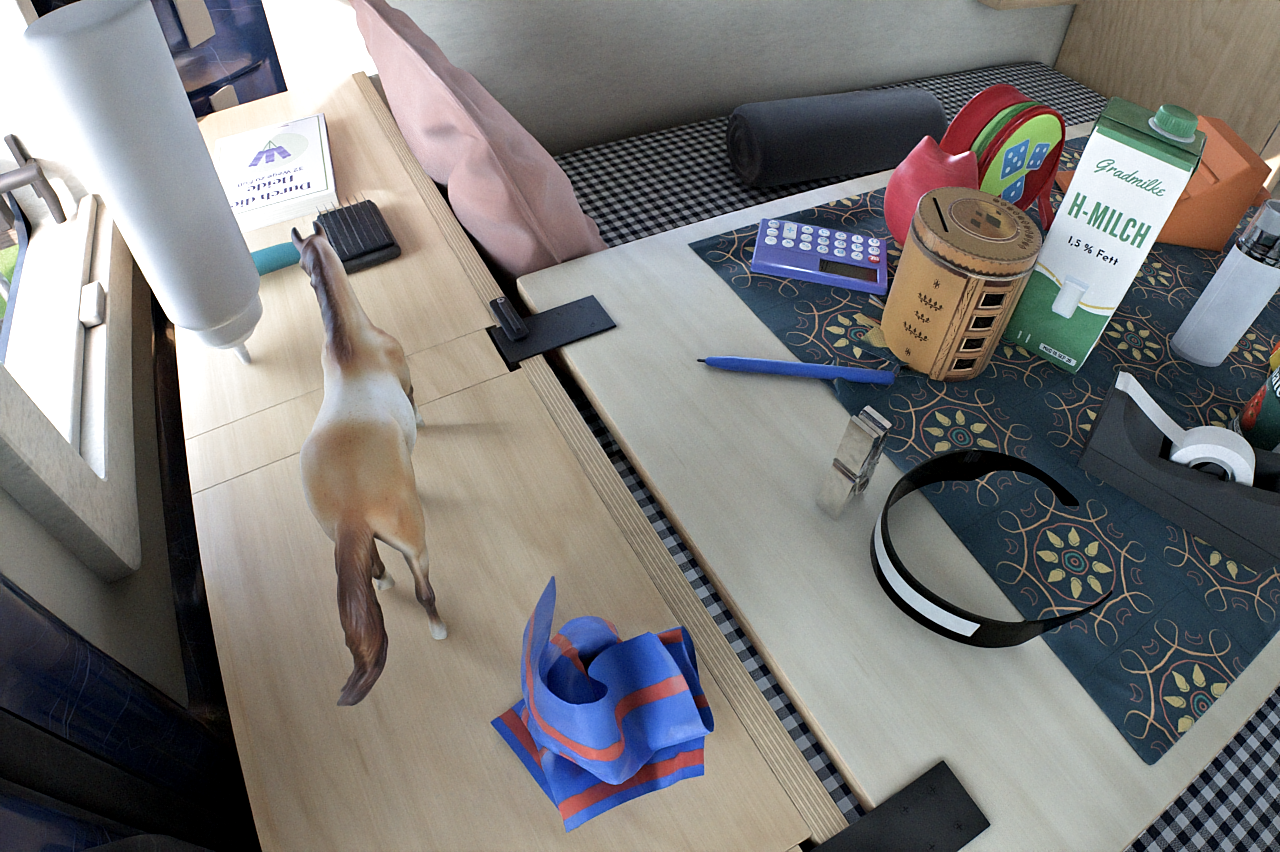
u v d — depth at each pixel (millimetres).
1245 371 524
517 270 594
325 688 358
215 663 513
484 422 478
